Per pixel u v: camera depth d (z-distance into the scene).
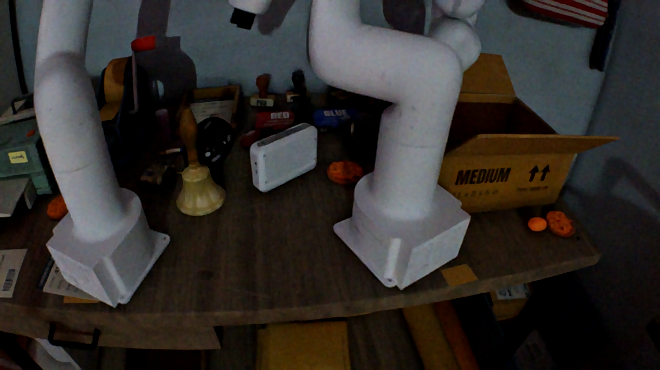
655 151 0.869
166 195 0.587
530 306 0.676
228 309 0.432
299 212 0.579
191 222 0.543
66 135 0.312
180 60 0.815
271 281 0.472
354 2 0.391
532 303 0.670
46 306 0.380
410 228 0.453
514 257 0.527
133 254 0.425
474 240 0.552
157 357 1.013
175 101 0.876
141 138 0.694
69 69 0.302
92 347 0.432
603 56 0.946
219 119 0.630
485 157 0.534
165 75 0.828
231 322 0.441
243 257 0.500
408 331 1.186
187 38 0.786
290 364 1.025
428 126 0.391
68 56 0.340
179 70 0.829
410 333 1.180
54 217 0.508
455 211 0.482
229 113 0.790
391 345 1.142
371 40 0.375
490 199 0.589
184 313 0.419
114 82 0.634
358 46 0.378
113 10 0.689
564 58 0.994
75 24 0.353
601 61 0.956
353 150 0.724
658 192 0.867
